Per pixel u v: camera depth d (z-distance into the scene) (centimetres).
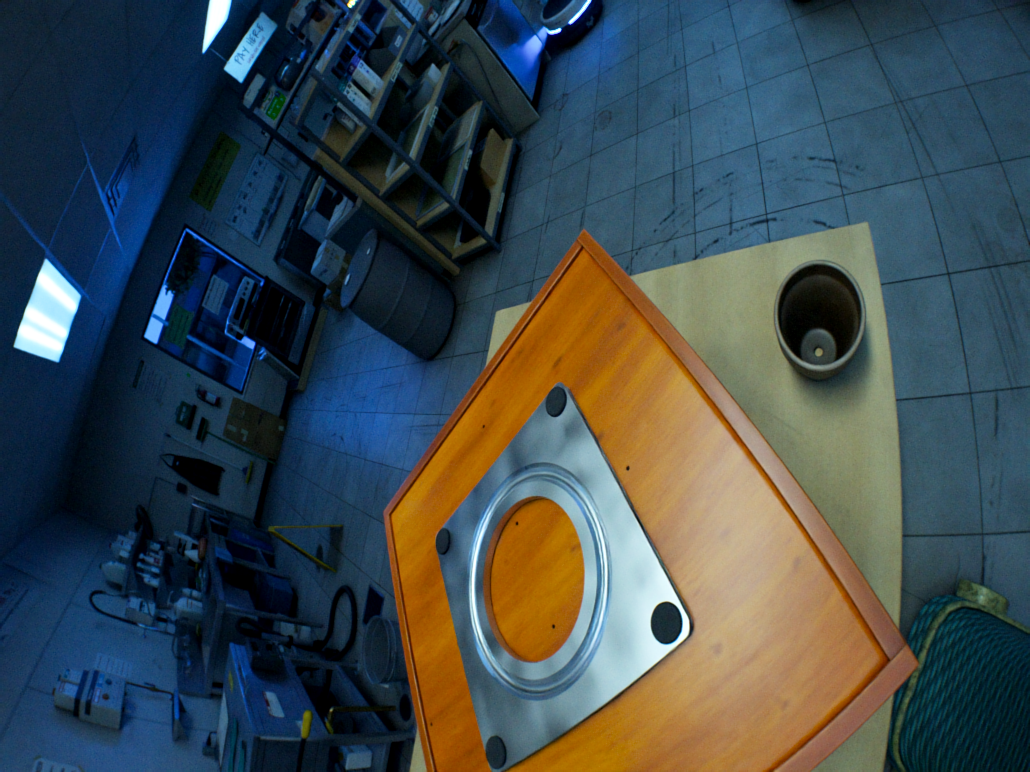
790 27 144.1
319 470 378.2
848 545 33.1
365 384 354.5
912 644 50.5
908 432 78.6
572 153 239.2
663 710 15.5
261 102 195.8
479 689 22.4
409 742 175.8
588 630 19.1
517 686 20.8
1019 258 58.0
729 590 15.5
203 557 328.3
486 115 293.8
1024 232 57.1
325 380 450.8
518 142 283.0
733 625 14.8
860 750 24.4
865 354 37.3
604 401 24.2
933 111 86.4
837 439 37.6
